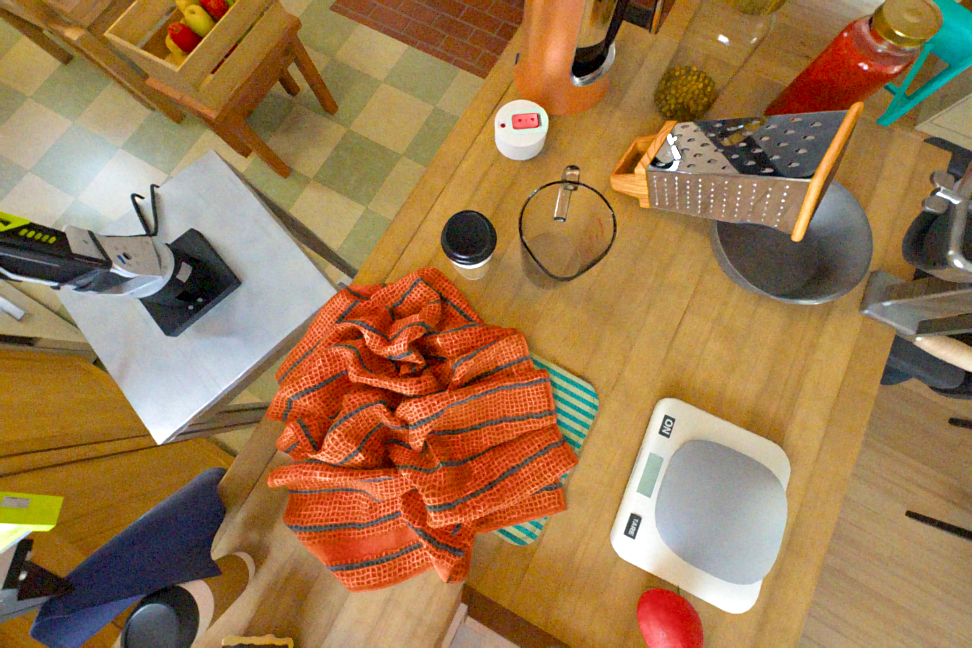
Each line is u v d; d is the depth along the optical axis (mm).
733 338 456
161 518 355
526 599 396
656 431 414
